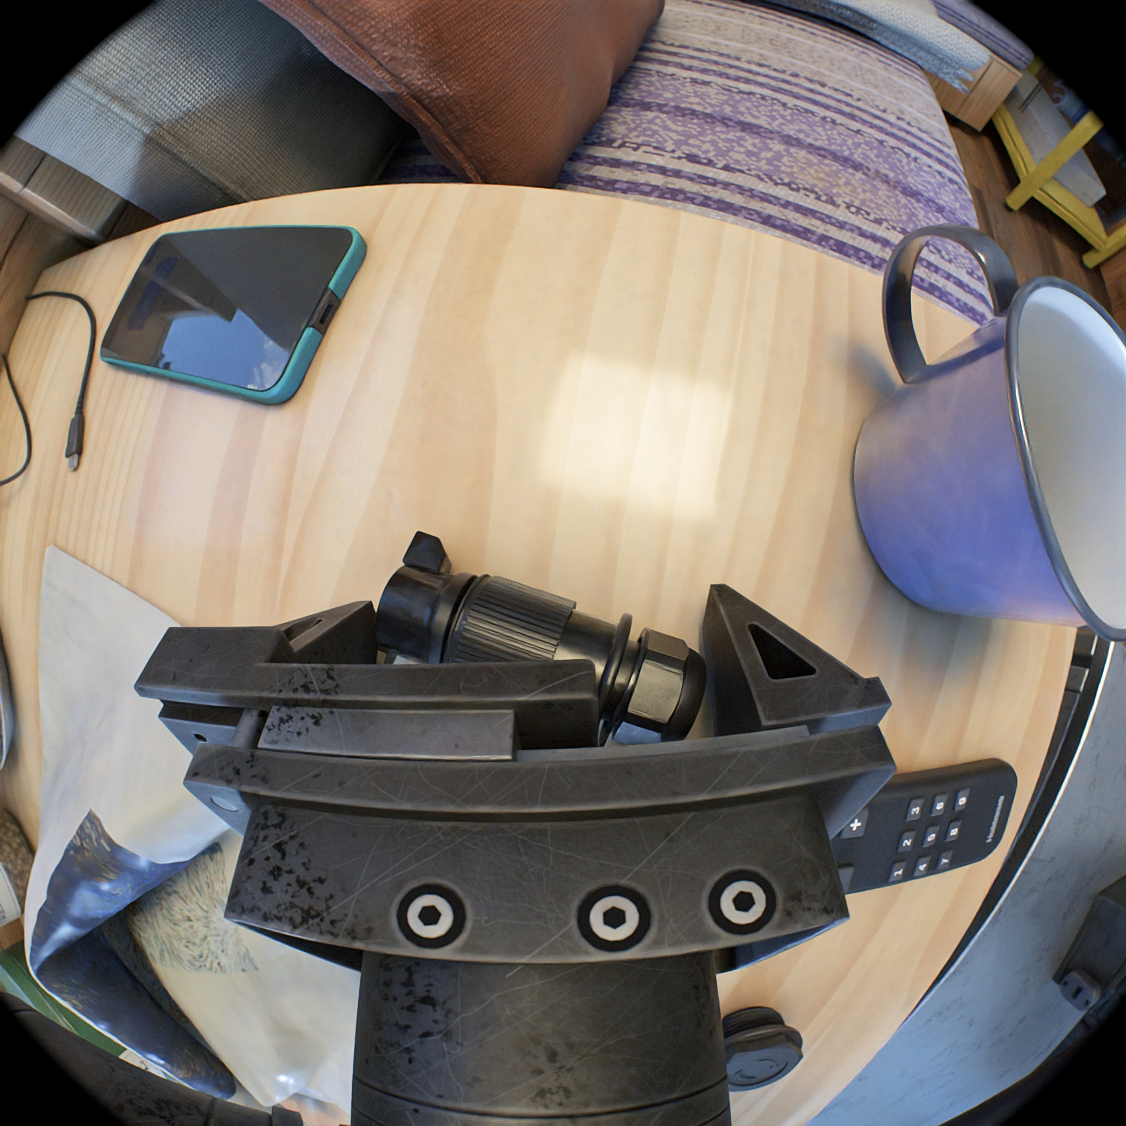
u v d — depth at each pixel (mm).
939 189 266
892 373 137
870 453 124
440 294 149
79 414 160
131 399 161
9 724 163
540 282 147
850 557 138
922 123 265
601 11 180
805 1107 131
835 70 270
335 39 121
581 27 177
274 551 152
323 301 143
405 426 149
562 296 146
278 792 55
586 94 222
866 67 266
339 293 148
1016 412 60
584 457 145
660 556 143
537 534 146
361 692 69
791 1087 133
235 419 155
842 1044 132
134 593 158
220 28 91
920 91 264
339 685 70
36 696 167
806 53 272
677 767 58
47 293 172
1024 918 167
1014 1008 160
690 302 143
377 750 64
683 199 284
